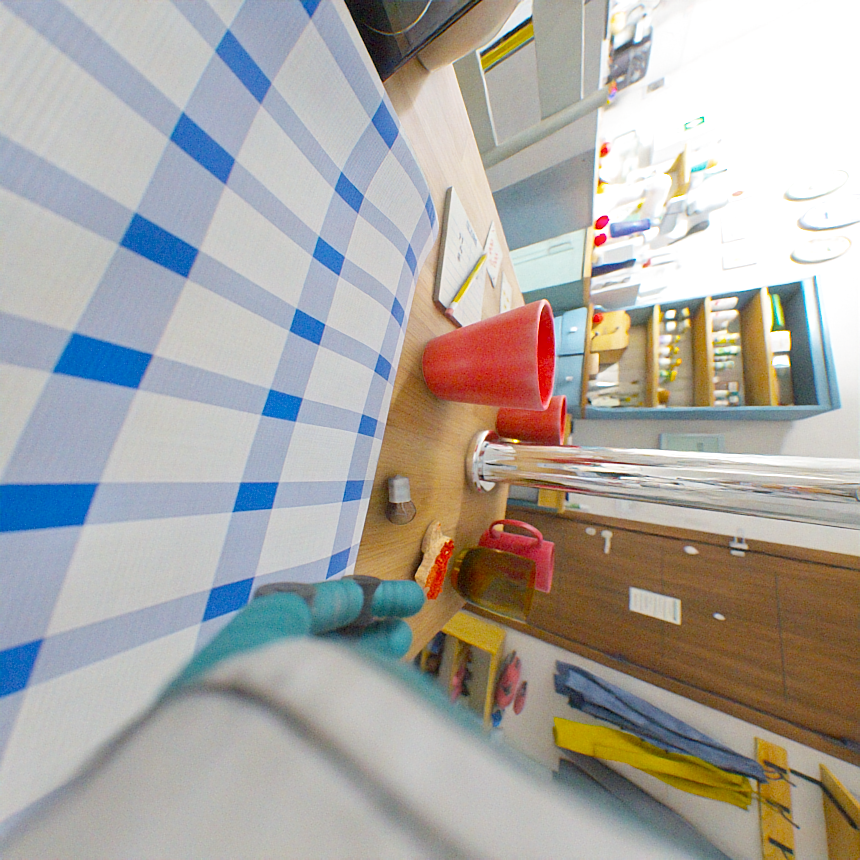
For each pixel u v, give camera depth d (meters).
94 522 0.071
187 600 0.089
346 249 0.134
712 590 1.372
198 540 0.091
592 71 0.715
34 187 0.061
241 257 0.097
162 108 0.077
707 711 1.269
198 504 0.090
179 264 0.083
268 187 0.103
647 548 1.537
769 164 1.797
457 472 0.310
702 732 1.211
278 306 0.109
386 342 0.160
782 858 1.065
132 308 0.075
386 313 0.156
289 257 0.112
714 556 1.403
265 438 0.107
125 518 0.076
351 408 0.141
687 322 1.579
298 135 0.111
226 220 0.092
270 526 0.110
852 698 1.102
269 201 0.104
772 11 2.026
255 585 0.106
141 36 0.073
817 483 0.205
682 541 1.476
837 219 1.546
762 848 1.096
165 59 0.077
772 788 1.120
